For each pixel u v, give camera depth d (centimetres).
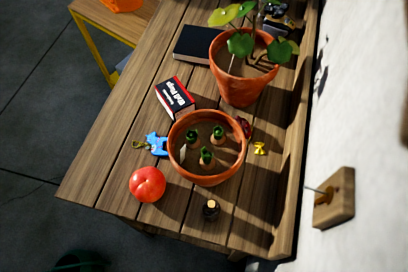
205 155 50.8
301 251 44.6
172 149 57.4
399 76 26.6
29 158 163.7
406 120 12.7
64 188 66.1
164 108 77.1
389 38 30.6
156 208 63.3
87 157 70.0
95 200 64.6
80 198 64.8
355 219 28.7
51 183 156.4
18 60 203.1
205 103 77.6
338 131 40.2
